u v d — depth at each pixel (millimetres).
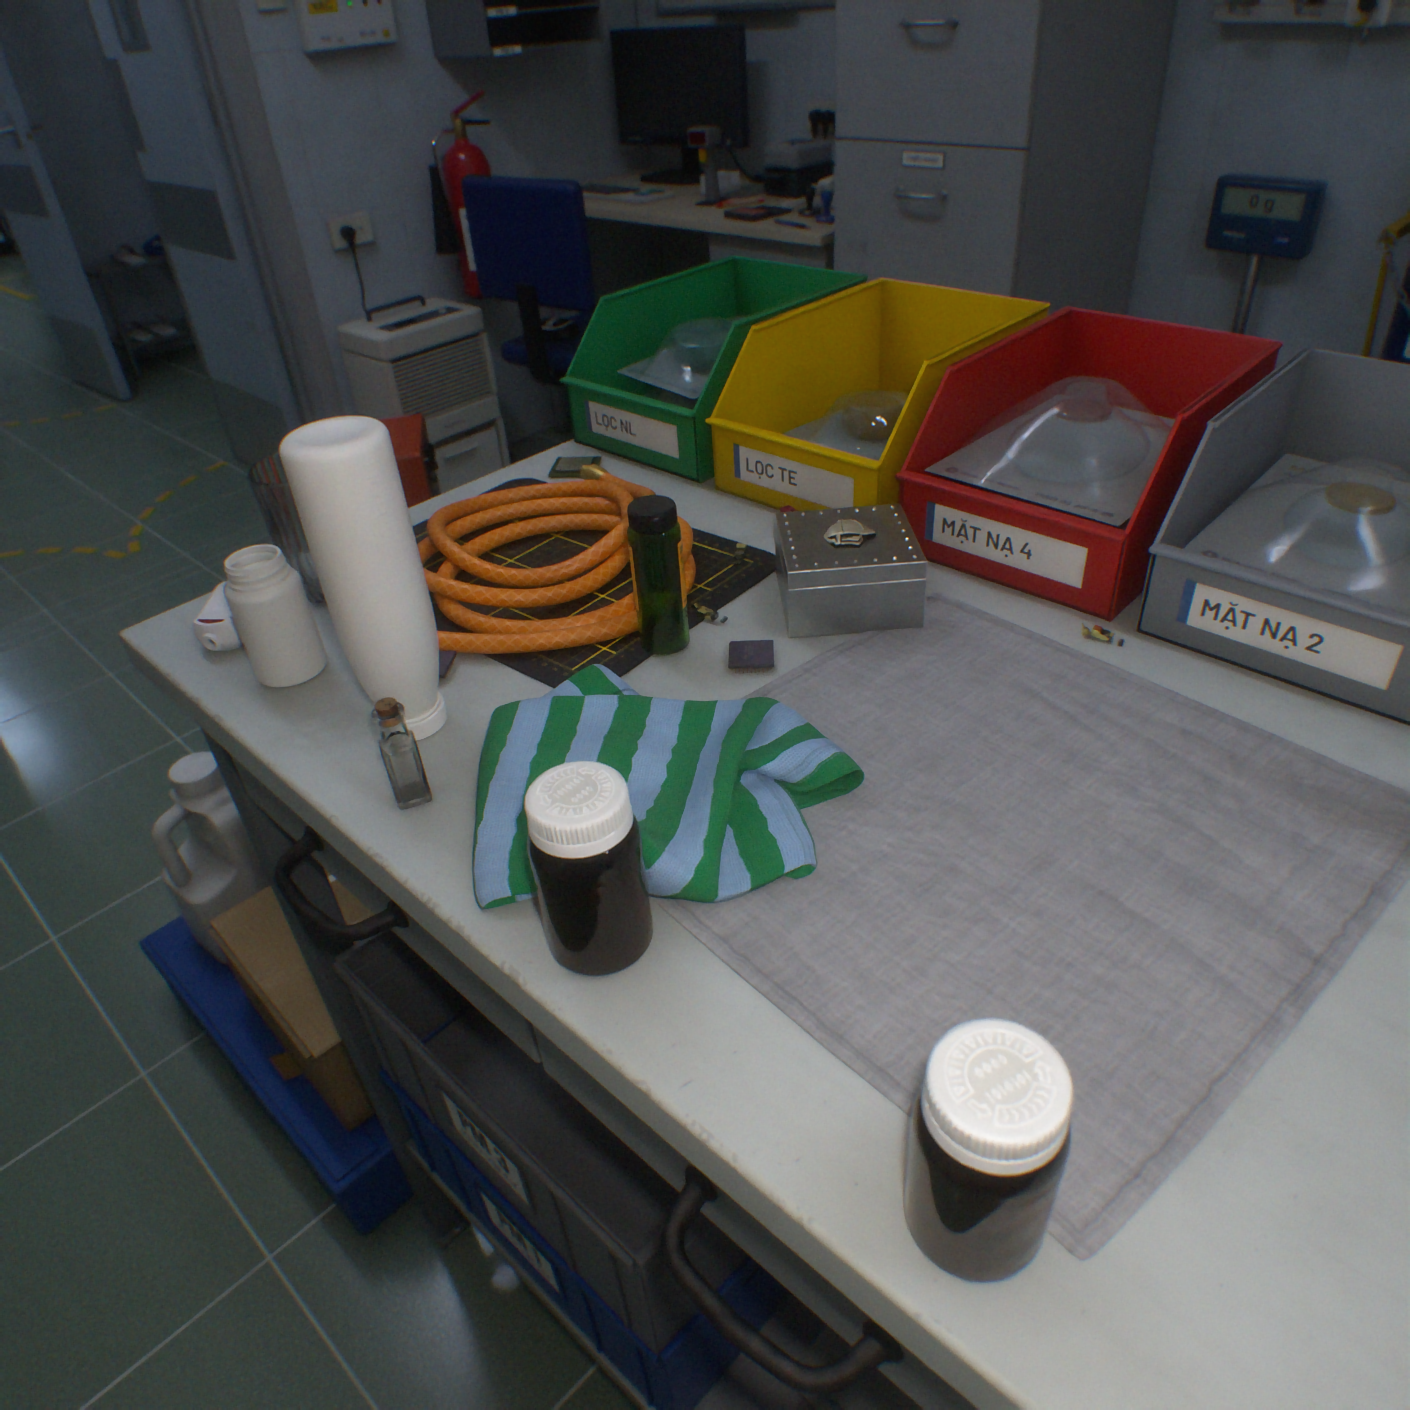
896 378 975
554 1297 973
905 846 512
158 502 3242
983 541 707
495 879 495
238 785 815
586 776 428
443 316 2783
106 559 2925
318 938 934
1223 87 2167
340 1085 1204
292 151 2575
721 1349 890
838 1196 370
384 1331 1177
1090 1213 357
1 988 1636
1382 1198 353
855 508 717
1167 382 798
